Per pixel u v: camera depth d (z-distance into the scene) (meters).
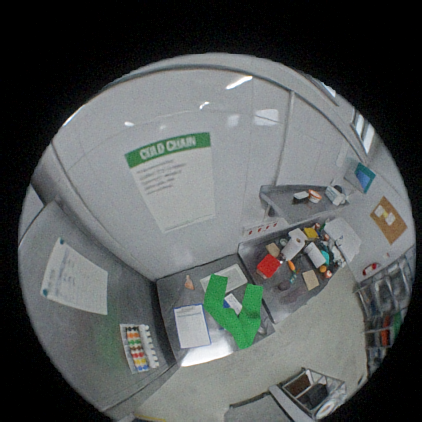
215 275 0.856
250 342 0.591
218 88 0.108
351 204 1.196
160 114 0.149
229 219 0.660
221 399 0.683
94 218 0.290
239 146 0.322
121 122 0.111
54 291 0.088
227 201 0.545
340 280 1.492
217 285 0.815
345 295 1.295
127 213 0.379
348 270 1.571
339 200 0.491
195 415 0.455
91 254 0.305
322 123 0.181
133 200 0.352
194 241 0.708
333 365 0.606
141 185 0.320
